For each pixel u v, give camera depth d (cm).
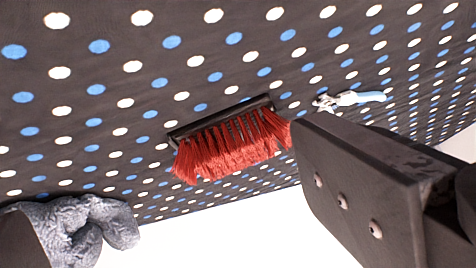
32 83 27.2
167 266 69.3
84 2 22.5
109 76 29.4
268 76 37.8
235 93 38.5
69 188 45.3
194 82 34.2
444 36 43.4
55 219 42.4
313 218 83.2
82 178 44.1
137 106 34.5
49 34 23.8
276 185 79.3
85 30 24.5
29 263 6.8
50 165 38.7
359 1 31.8
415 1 34.8
